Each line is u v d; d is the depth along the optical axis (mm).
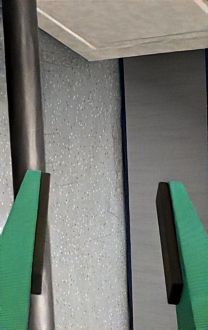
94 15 1542
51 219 1778
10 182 1654
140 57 1864
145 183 1941
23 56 493
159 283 1982
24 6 486
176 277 125
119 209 1992
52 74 1721
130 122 1929
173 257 129
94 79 1847
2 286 116
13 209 135
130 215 1996
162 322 2003
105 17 1542
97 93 1862
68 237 1836
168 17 1484
